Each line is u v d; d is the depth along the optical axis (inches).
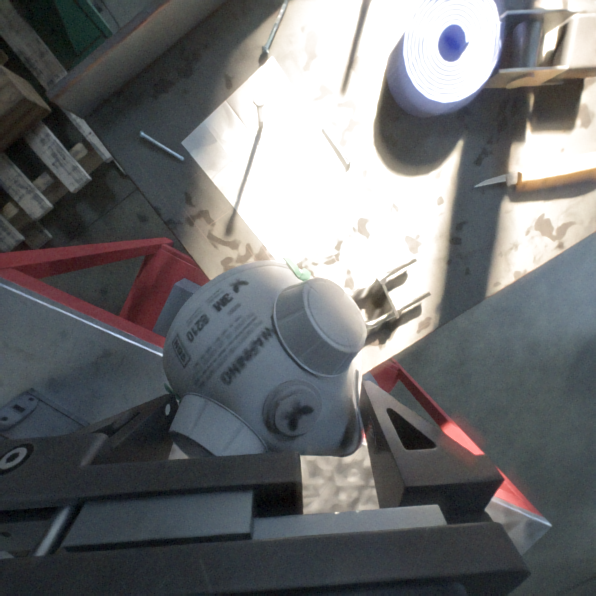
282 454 2.59
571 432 55.81
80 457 2.65
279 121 10.64
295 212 11.64
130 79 9.88
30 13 29.24
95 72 8.75
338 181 11.41
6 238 33.39
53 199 35.75
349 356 4.02
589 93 11.17
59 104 8.96
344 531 2.28
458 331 47.33
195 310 4.53
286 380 3.96
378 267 12.60
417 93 9.62
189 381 4.44
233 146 10.77
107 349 14.08
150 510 2.30
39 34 29.78
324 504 18.21
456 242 12.53
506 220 12.41
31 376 14.19
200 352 4.21
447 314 13.53
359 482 17.89
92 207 37.73
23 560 1.97
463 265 12.87
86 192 37.16
